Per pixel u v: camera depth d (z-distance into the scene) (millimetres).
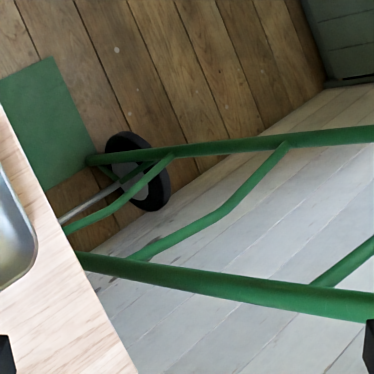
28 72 1302
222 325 880
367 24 1679
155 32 1524
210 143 1038
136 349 911
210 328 885
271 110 1788
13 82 1280
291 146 893
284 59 1827
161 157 1155
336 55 1819
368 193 1090
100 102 1425
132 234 1397
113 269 701
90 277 1256
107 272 714
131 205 1480
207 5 1634
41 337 365
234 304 923
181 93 1577
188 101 1591
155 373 829
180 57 1575
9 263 344
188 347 860
